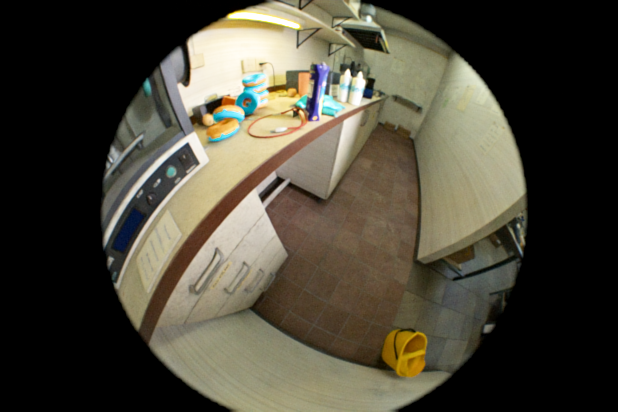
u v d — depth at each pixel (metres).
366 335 0.669
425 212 1.139
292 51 0.491
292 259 0.976
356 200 1.325
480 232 0.376
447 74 0.702
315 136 0.312
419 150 1.915
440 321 0.625
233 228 0.276
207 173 0.188
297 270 0.934
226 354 0.201
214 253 0.241
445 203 0.823
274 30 0.269
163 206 0.143
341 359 0.524
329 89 0.488
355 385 0.250
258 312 0.716
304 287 0.869
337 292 0.860
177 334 0.128
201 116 0.302
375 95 1.046
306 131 0.275
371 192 1.404
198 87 0.275
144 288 0.065
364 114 0.874
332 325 0.722
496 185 0.267
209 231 0.159
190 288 0.179
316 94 0.244
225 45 0.196
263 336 0.461
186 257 0.127
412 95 1.743
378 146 2.050
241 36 0.202
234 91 0.452
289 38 0.379
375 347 0.602
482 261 0.915
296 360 0.375
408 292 0.840
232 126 0.244
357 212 1.247
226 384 0.088
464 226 0.516
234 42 0.211
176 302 0.145
